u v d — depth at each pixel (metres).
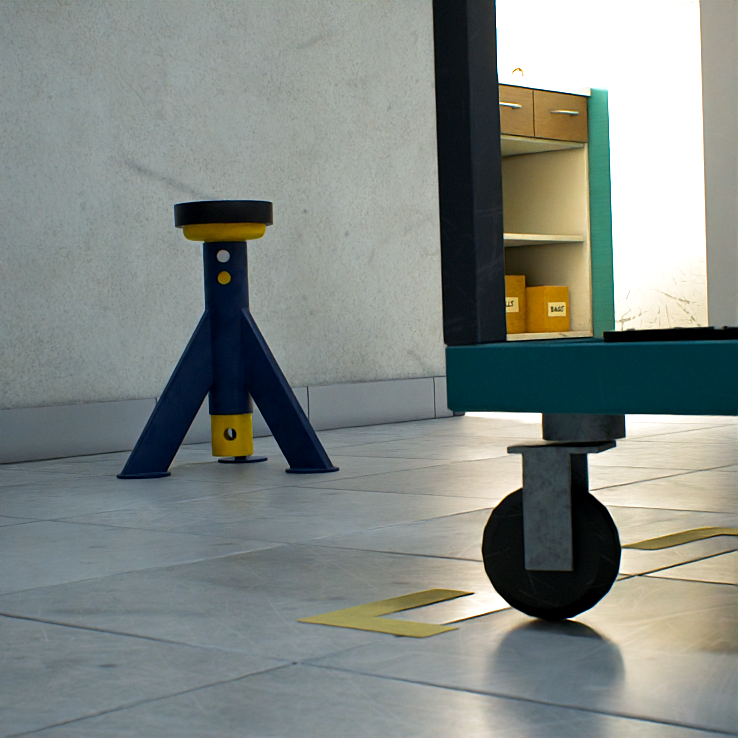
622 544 1.135
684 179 3.692
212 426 1.826
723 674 0.718
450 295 0.838
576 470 0.872
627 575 1.006
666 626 0.832
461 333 0.834
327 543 1.191
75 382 2.122
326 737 0.633
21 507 1.509
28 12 2.069
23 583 1.050
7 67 2.044
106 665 0.782
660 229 3.741
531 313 5.492
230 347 1.808
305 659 0.783
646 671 0.729
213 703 0.696
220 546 1.195
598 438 0.831
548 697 0.686
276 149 2.402
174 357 2.251
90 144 2.142
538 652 0.779
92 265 2.144
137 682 0.742
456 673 0.739
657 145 3.736
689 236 3.691
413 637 0.826
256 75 2.371
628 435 2.147
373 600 0.940
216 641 0.833
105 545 1.221
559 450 0.837
